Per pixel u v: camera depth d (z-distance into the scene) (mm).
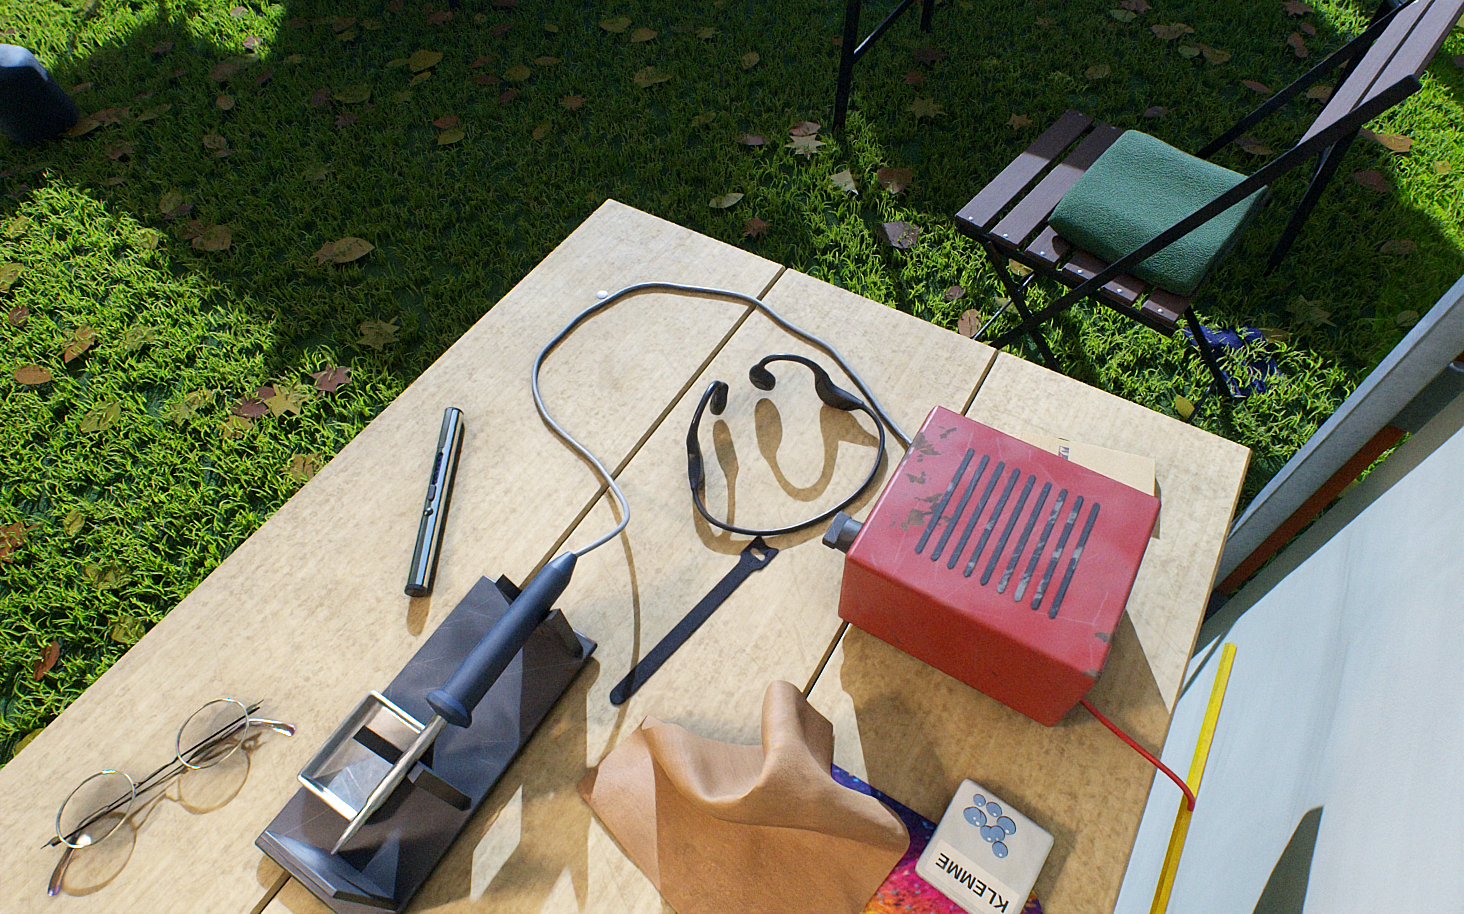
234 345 1735
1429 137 2014
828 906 433
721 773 447
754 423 632
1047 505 473
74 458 1548
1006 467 490
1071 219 1172
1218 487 586
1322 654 692
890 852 441
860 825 421
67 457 1546
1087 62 2237
